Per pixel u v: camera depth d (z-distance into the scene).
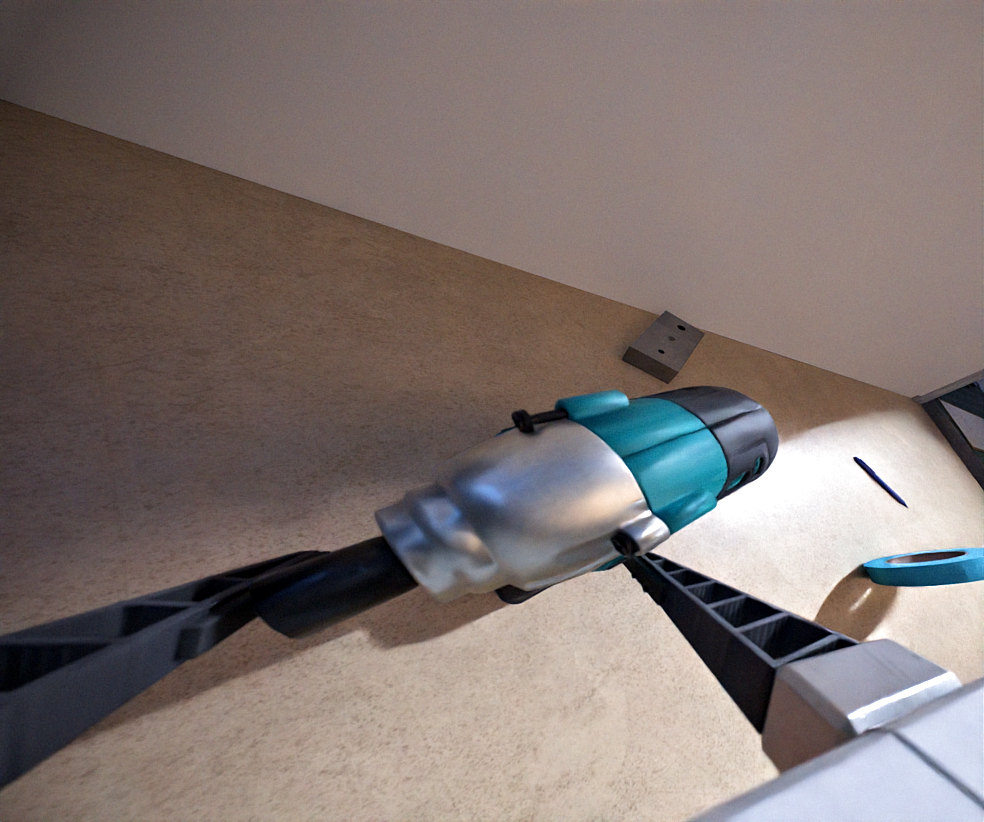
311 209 0.298
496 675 0.187
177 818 0.123
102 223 0.215
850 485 0.480
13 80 0.219
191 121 0.246
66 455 0.157
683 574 0.082
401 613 0.182
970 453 0.807
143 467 0.166
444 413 0.254
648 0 0.215
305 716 0.149
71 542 0.144
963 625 0.425
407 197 0.308
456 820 0.153
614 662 0.218
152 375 0.187
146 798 0.122
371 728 0.156
